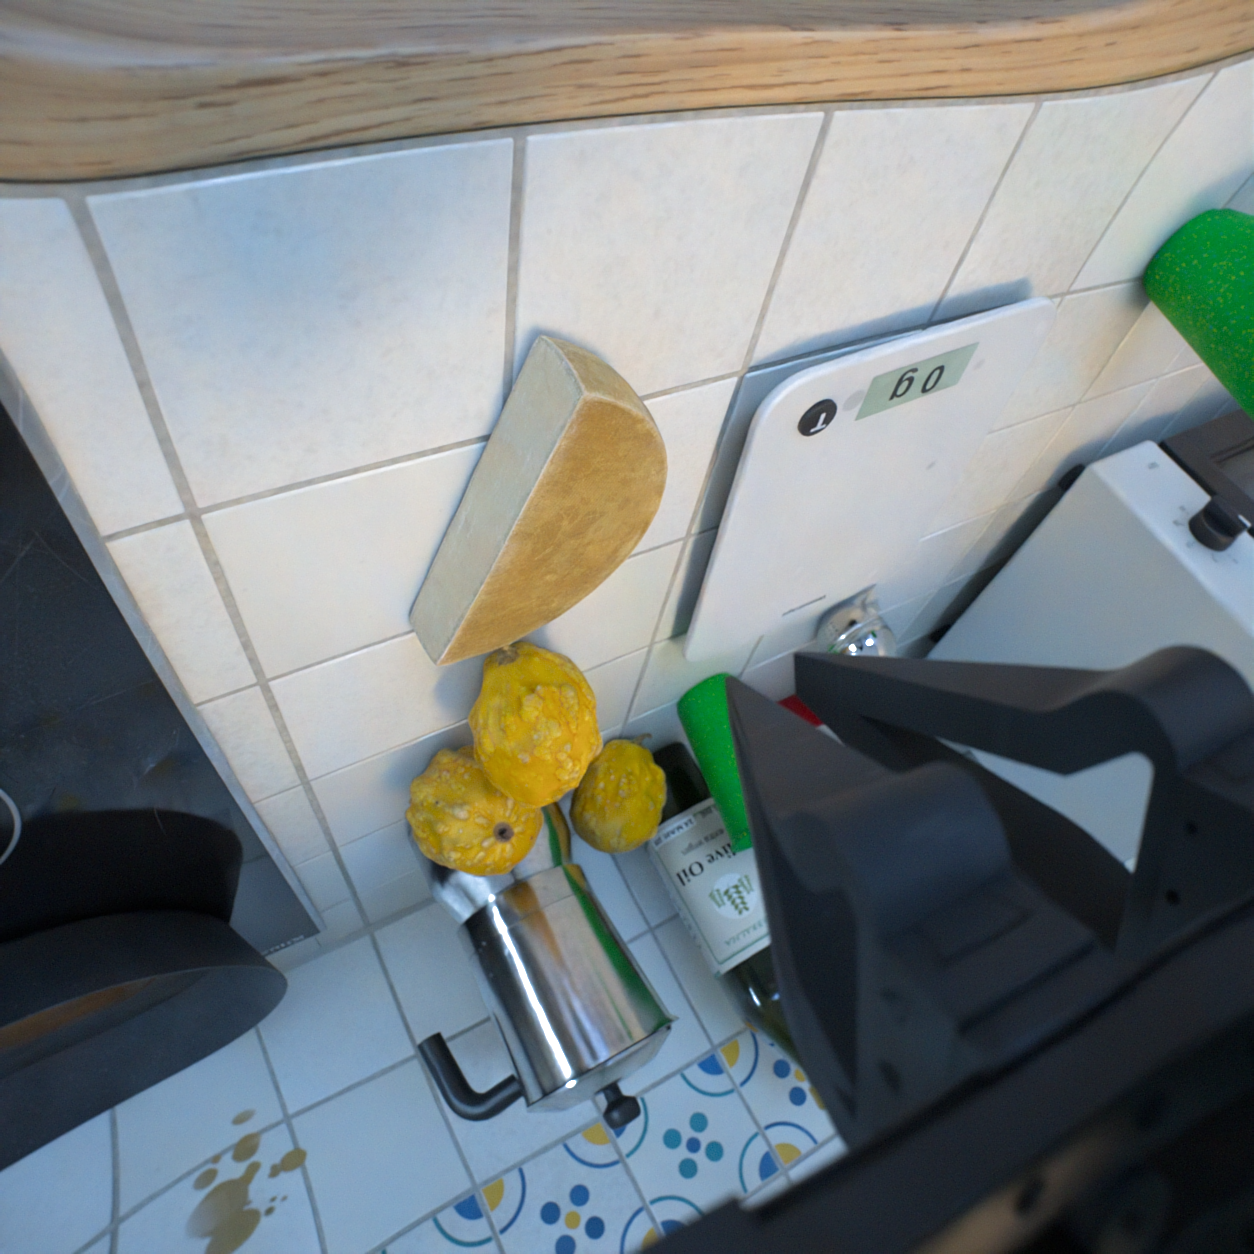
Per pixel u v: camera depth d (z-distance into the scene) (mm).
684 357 289
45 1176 516
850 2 227
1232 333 375
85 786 300
